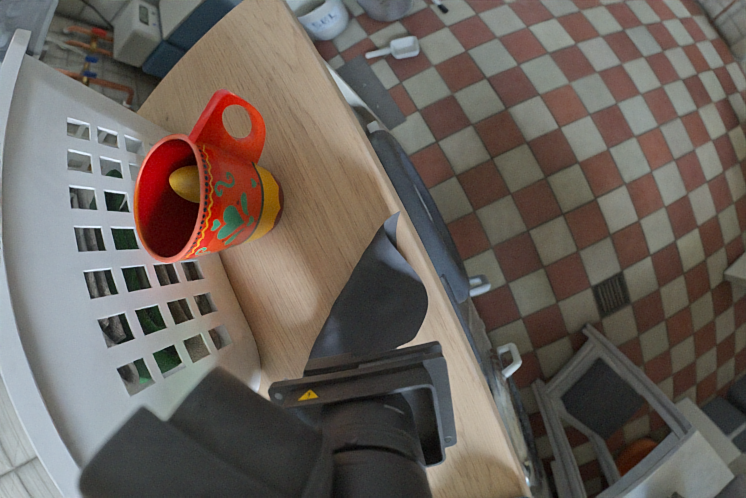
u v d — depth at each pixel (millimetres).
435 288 240
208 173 164
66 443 80
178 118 292
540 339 1057
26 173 95
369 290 242
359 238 250
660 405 438
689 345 848
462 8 916
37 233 102
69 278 121
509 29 885
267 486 64
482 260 1080
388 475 93
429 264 252
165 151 182
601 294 972
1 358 56
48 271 107
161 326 238
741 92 528
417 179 796
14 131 81
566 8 782
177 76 286
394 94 1067
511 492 247
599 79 821
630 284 919
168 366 234
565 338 1028
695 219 782
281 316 285
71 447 82
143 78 741
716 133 662
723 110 614
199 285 247
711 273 778
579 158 913
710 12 436
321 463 77
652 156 811
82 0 352
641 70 744
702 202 756
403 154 715
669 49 658
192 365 201
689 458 306
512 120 962
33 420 61
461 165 1046
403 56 1011
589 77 833
